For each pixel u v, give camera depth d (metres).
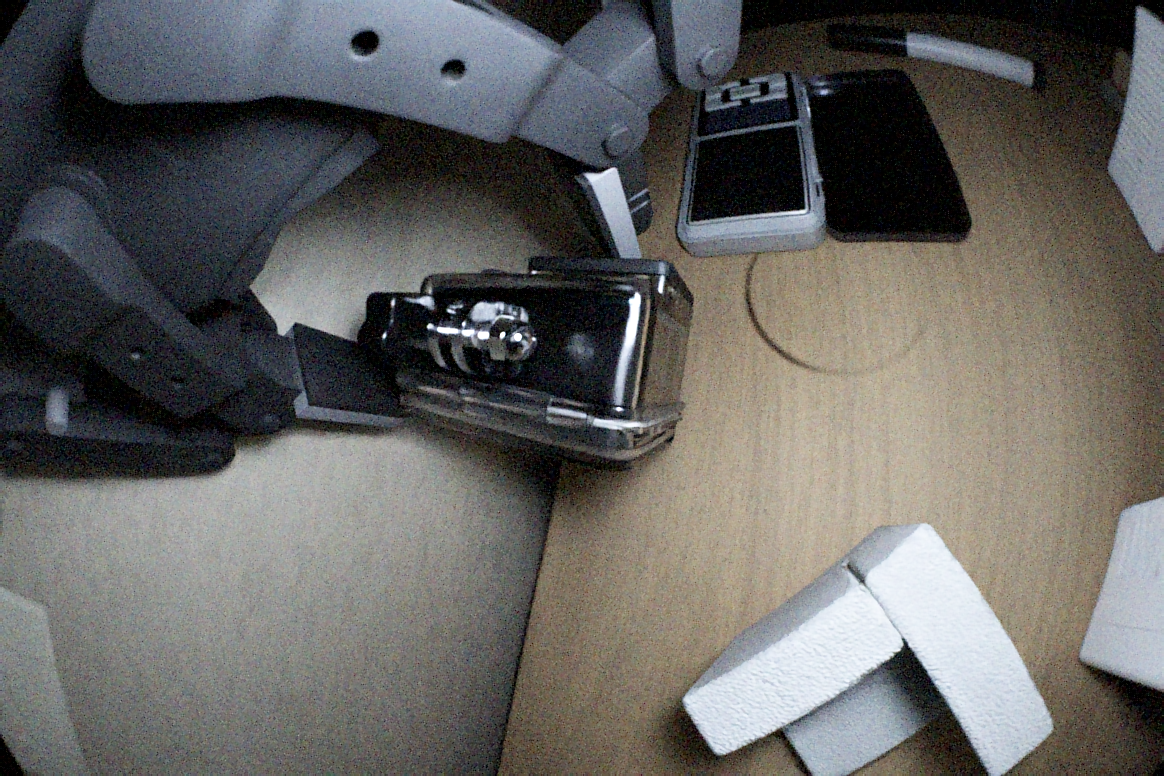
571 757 0.116
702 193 0.150
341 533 0.104
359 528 0.109
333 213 0.098
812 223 0.123
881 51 0.130
